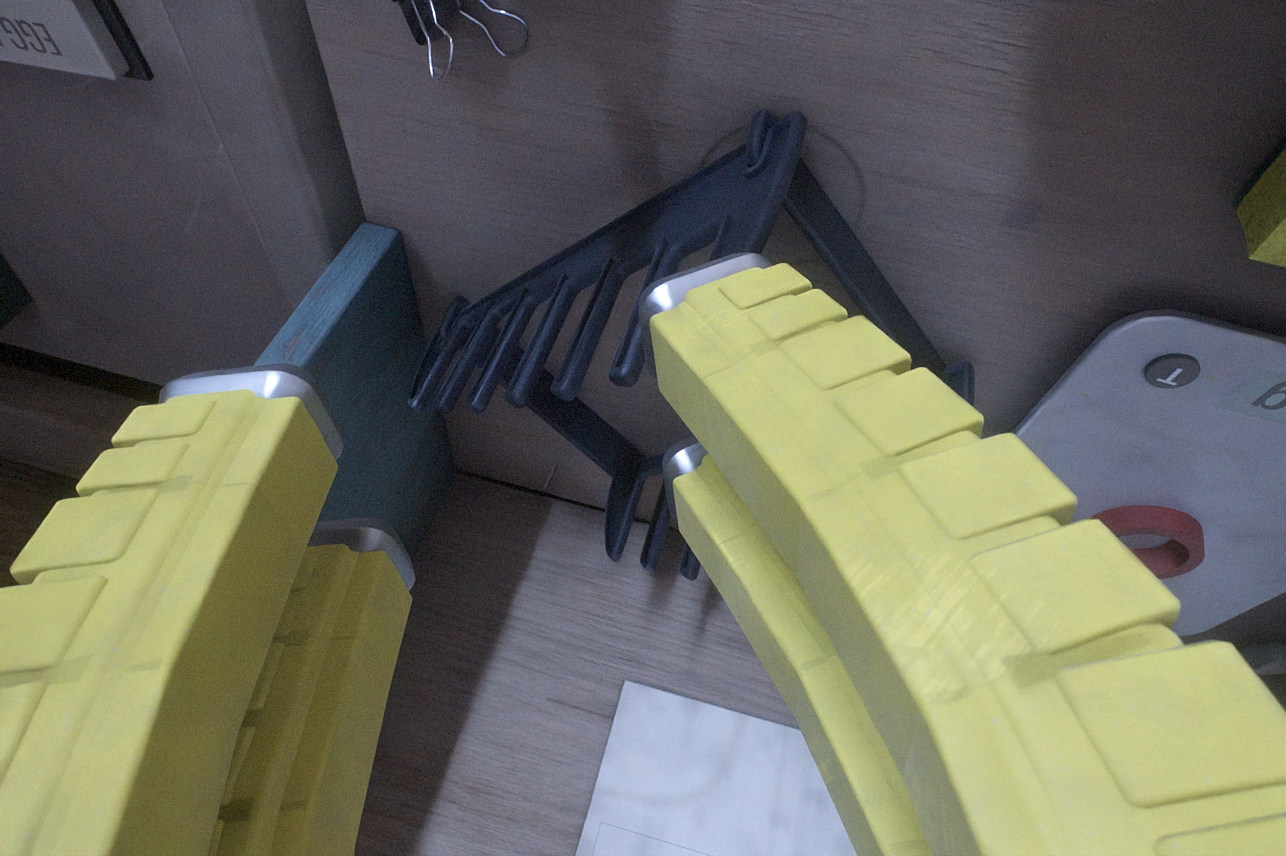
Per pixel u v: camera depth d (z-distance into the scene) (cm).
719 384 8.4
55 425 56.0
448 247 36.6
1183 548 36.3
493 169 32.2
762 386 8.3
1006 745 5.2
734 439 8.2
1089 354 29.7
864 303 29.4
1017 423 36.2
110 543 7.4
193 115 34.1
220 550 7.5
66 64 31.6
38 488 62.1
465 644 47.0
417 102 30.5
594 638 47.9
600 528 52.5
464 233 35.6
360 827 40.8
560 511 53.0
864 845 8.1
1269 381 28.4
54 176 39.9
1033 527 6.4
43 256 46.0
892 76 25.0
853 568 6.4
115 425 56.0
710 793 43.0
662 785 43.0
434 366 35.8
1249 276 27.3
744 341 8.8
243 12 29.4
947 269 30.3
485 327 34.7
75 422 55.8
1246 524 35.0
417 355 42.1
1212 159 24.5
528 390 27.6
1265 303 28.0
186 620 6.9
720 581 11.1
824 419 7.7
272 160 35.0
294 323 32.4
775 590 9.9
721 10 24.7
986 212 28.0
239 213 38.5
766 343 8.7
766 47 25.3
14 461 63.7
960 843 5.1
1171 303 29.0
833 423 7.6
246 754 8.9
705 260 33.1
